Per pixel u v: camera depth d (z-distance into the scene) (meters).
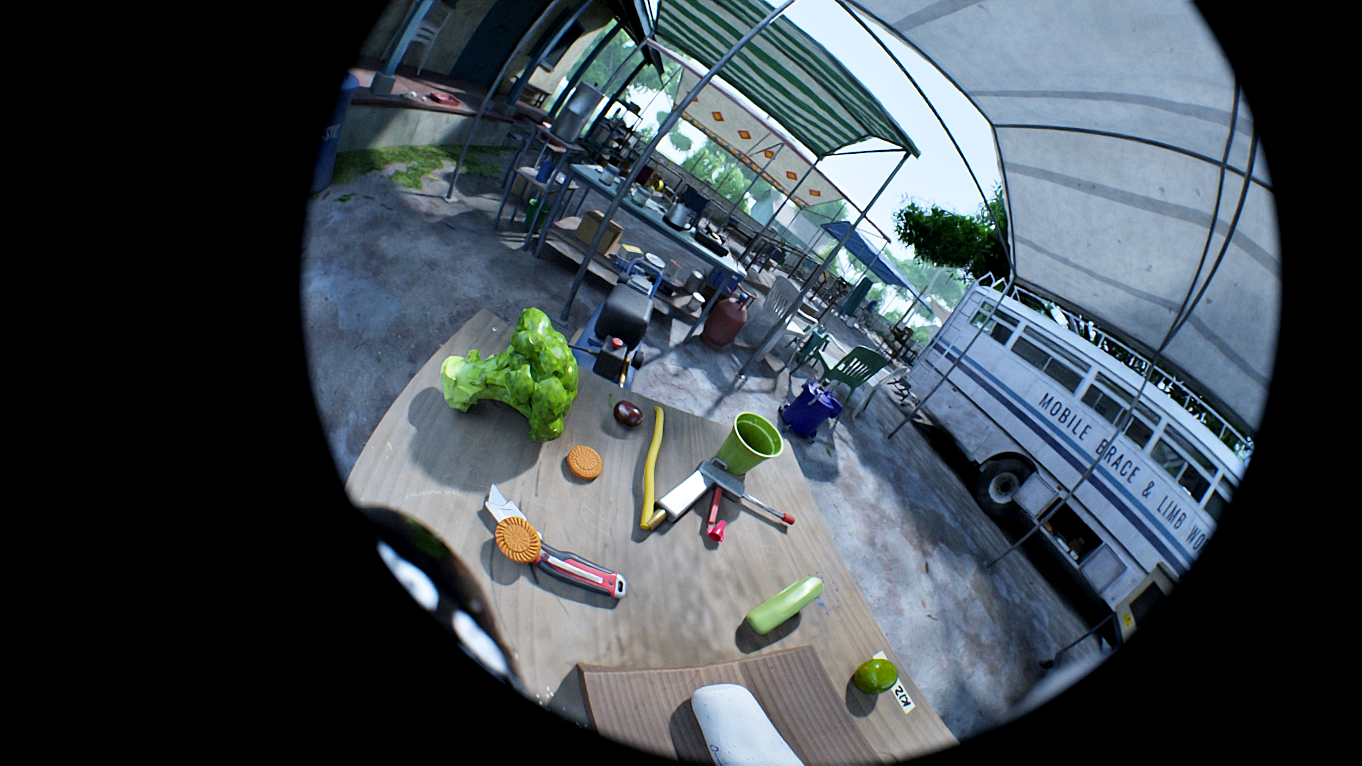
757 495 0.364
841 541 1.128
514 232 1.419
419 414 0.077
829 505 1.396
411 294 0.420
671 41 2.415
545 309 1.222
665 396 1.448
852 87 1.786
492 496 0.098
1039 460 2.083
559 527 0.136
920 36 1.172
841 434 2.407
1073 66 0.585
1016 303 3.613
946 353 4.128
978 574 1.080
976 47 0.976
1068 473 1.663
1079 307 1.824
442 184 0.877
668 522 0.233
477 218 1.117
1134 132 0.598
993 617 0.576
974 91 1.494
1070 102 0.863
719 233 8.982
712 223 10.051
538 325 0.198
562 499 0.166
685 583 0.166
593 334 0.771
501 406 0.187
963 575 1.055
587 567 0.111
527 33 0.731
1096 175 1.069
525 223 1.561
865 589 0.817
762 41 2.099
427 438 0.072
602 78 11.336
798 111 2.893
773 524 0.321
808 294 10.545
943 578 1.002
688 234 1.978
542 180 1.337
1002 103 1.405
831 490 1.553
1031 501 1.794
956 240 5.772
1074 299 1.888
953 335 4.184
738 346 2.743
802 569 0.258
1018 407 2.731
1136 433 1.700
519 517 0.105
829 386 3.394
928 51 1.314
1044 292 2.293
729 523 0.284
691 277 2.340
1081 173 1.194
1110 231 1.139
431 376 0.116
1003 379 3.124
